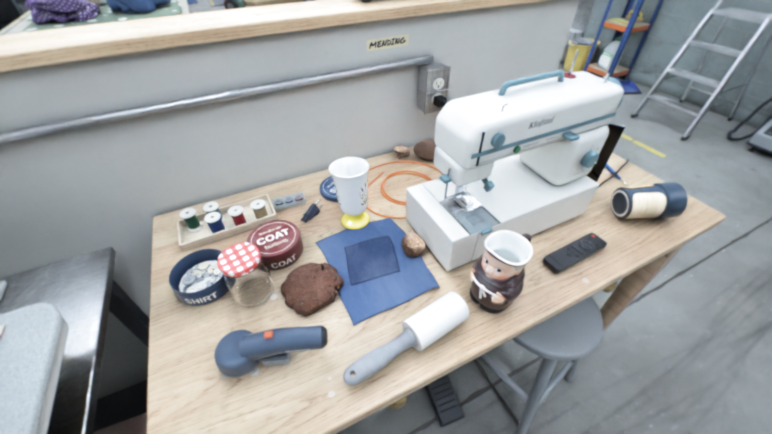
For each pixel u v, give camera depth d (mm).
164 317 580
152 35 573
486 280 536
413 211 699
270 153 821
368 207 785
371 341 547
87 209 711
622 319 1411
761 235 1768
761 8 2415
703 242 1734
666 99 2581
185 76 643
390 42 783
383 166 917
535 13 913
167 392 489
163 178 743
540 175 715
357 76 799
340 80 786
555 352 849
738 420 1124
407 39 796
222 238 714
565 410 1156
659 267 883
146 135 675
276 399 482
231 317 580
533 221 674
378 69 790
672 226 740
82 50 543
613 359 1286
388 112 900
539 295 610
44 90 563
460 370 1260
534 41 972
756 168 2230
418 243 661
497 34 901
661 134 2569
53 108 583
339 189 669
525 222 662
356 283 627
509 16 882
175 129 693
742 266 1615
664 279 1562
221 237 712
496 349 1319
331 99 805
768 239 1747
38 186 644
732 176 2163
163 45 587
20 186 631
